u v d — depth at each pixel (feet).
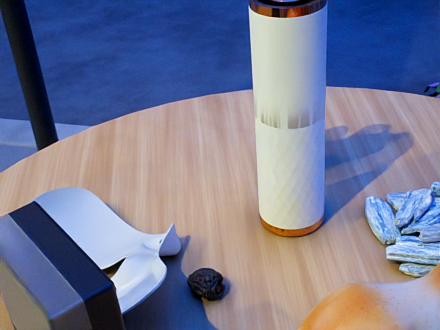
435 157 2.199
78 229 1.988
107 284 1.165
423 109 2.440
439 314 1.167
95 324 1.179
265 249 1.908
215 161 2.278
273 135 1.766
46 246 1.260
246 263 1.868
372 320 1.129
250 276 1.826
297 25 1.585
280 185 1.845
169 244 1.854
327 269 1.825
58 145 2.438
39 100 3.754
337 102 2.527
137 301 1.600
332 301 1.184
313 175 1.839
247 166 2.240
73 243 1.259
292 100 1.693
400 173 2.144
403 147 2.258
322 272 1.817
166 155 2.331
